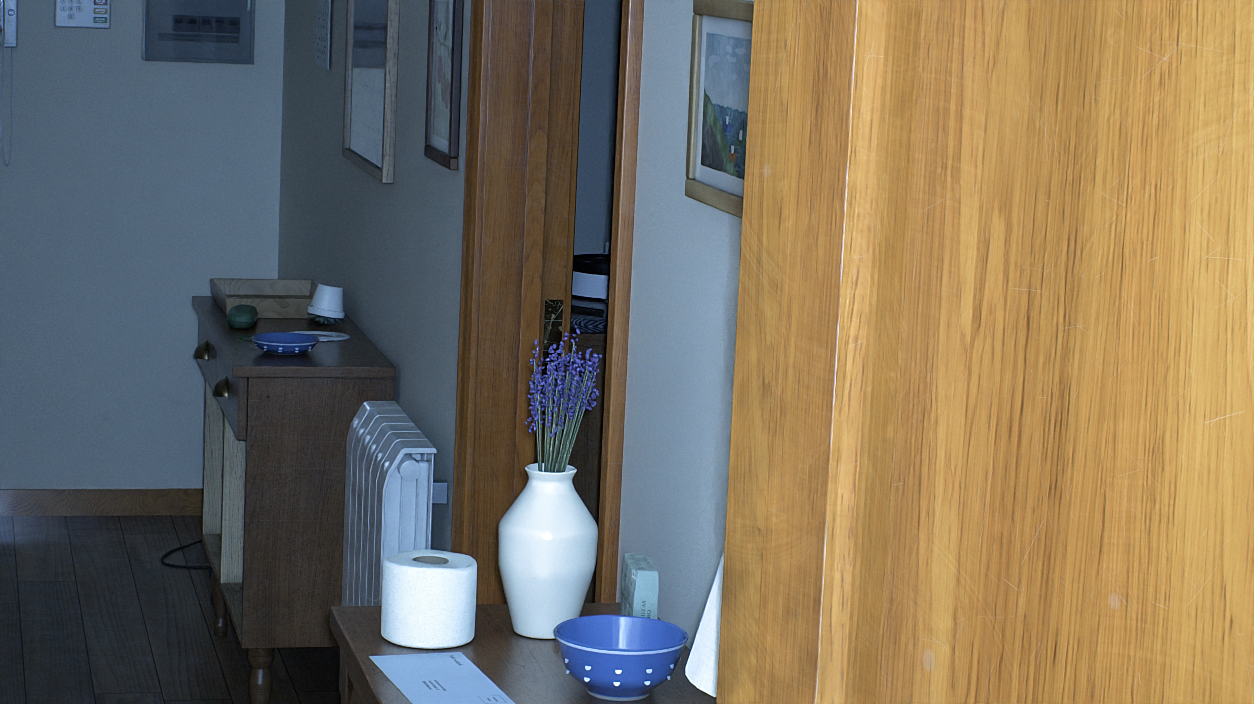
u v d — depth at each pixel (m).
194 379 7.536
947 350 1.507
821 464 1.616
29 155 7.331
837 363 1.598
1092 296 1.396
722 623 1.722
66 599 6.587
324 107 6.582
